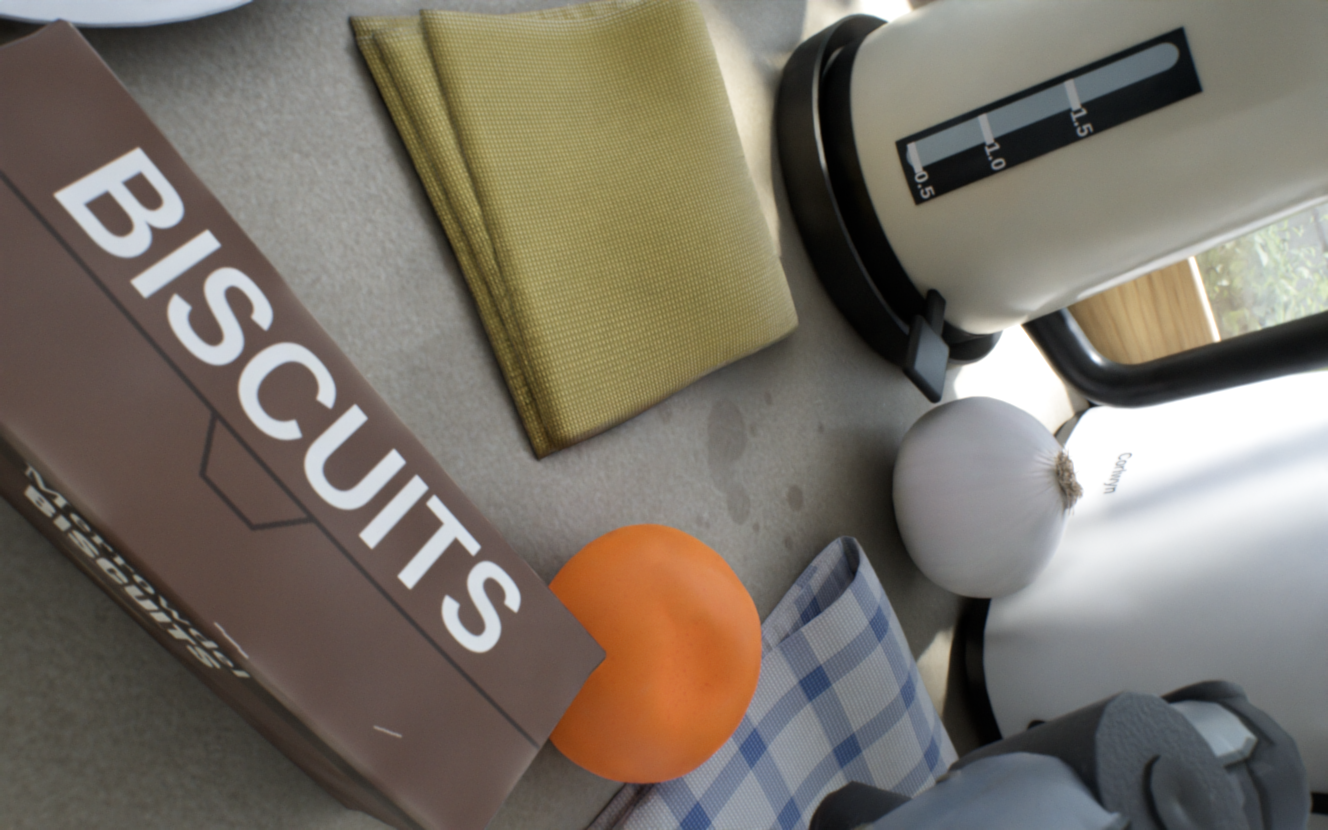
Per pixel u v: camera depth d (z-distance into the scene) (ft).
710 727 0.711
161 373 0.433
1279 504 1.106
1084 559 1.232
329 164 0.725
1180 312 1.674
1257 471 1.198
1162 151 0.907
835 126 1.153
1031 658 1.182
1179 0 0.852
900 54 1.100
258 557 0.452
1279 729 0.241
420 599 0.514
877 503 1.206
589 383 0.862
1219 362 1.141
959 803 0.184
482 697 0.530
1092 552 1.235
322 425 0.490
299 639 0.460
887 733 1.017
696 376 0.959
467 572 0.539
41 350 0.395
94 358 0.411
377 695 0.484
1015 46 0.977
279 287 0.485
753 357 1.071
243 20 0.689
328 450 0.490
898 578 1.212
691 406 0.982
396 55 0.770
